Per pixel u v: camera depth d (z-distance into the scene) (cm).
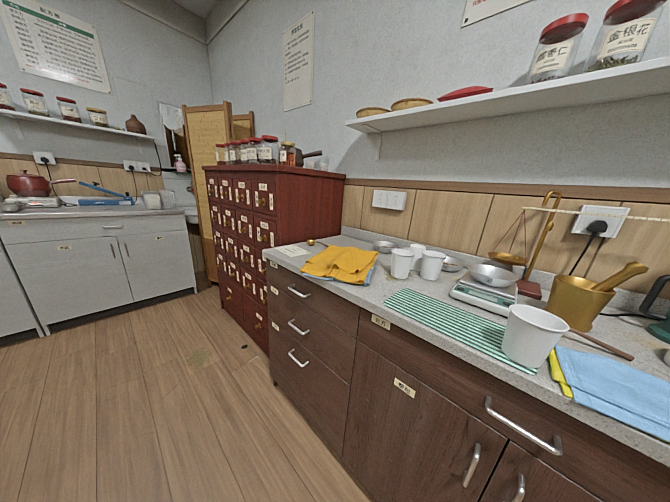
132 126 173.0
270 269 92.7
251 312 140.8
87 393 109.1
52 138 155.7
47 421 96.2
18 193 139.1
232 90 190.6
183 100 203.3
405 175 98.8
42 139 152.8
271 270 92.2
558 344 44.5
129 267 164.6
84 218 141.4
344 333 67.1
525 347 36.5
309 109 131.9
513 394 38.6
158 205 171.5
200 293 208.9
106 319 163.4
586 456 33.5
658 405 30.7
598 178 61.3
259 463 86.7
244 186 112.9
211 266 212.0
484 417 42.8
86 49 156.5
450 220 89.1
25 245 127.3
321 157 132.7
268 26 142.7
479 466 45.5
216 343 147.3
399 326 50.7
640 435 28.3
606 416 30.2
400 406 57.2
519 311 40.9
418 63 86.5
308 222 110.4
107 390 111.1
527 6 64.3
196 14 194.8
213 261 208.6
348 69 108.4
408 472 59.8
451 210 88.1
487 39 71.5
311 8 116.7
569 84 50.7
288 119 147.0
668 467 28.3
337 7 106.1
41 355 129.0
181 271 192.0
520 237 74.9
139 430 95.0
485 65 73.0
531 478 39.3
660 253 56.6
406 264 69.0
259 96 164.8
